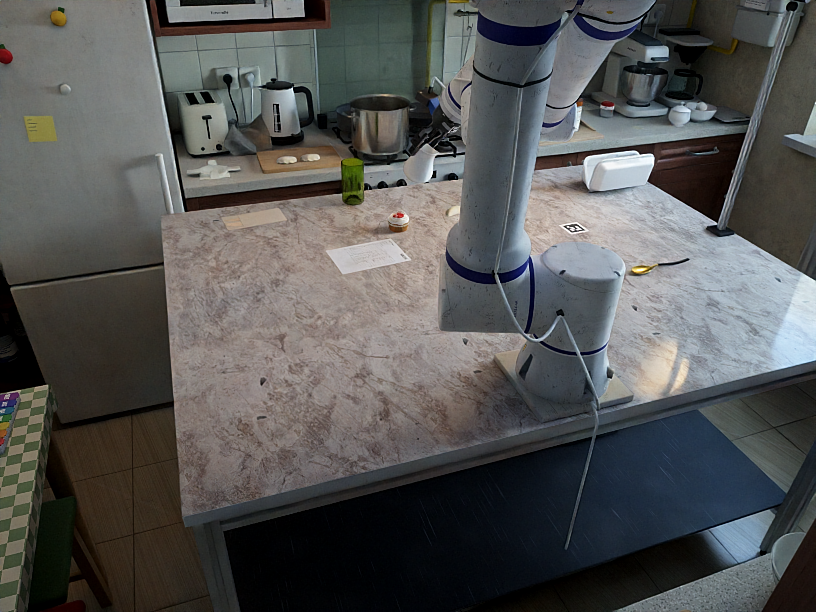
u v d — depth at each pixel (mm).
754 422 2593
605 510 1921
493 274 1130
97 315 2270
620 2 843
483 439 1246
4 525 1228
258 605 1648
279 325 1556
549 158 2688
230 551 1780
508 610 1899
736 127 2906
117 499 2215
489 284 1160
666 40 3075
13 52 1775
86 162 1991
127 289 2257
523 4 837
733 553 2076
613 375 1389
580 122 2826
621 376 1415
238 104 2702
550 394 1308
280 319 1578
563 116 1312
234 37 2560
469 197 1082
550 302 1206
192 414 1290
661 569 2022
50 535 1560
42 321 2213
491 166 1014
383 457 1202
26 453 1383
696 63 3250
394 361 1446
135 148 2018
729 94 3093
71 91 1874
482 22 888
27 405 1510
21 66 1799
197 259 1822
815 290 1738
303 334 1527
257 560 1758
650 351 1494
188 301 1639
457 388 1372
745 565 1000
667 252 1906
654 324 1587
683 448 2140
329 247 1896
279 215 2065
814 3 2616
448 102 1509
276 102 2500
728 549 2088
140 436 2469
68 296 2197
